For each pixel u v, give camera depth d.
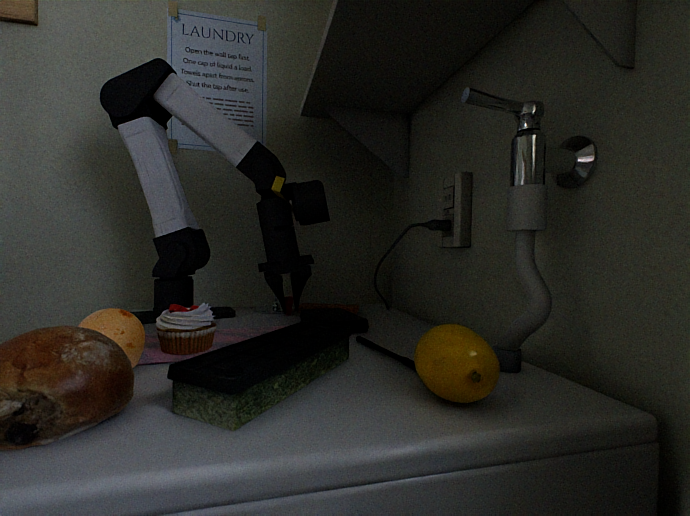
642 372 0.315
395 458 0.217
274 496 0.201
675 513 0.290
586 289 0.369
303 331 0.380
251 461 0.202
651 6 0.310
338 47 0.541
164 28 0.757
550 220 0.415
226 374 0.244
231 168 0.796
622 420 0.261
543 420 0.256
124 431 0.232
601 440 0.254
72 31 0.717
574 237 0.384
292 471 0.202
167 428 0.237
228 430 0.235
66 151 0.720
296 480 0.202
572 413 0.268
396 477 0.218
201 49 0.773
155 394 0.292
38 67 0.705
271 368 0.266
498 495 0.234
